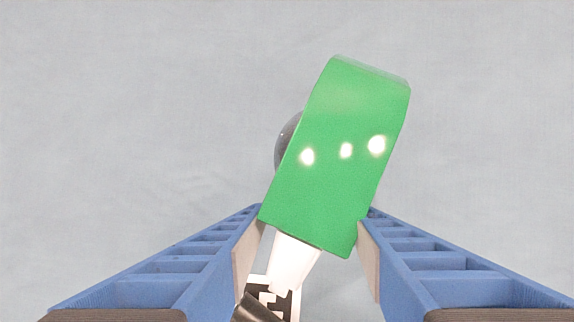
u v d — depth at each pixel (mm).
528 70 305
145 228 307
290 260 87
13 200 319
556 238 283
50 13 345
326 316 286
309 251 86
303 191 86
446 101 306
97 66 334
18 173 323
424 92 308
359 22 322
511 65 307
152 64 330
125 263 304
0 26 347
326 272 291
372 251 64
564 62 304
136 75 329
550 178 290
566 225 284
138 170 315
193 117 319
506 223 287
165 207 309
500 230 287
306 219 85
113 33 338
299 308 288
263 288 293
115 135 322
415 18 319
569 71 302
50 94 332
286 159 87
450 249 59
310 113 89
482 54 310
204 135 316
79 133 325
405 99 92
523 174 292
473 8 317
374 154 86
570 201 287
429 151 300
